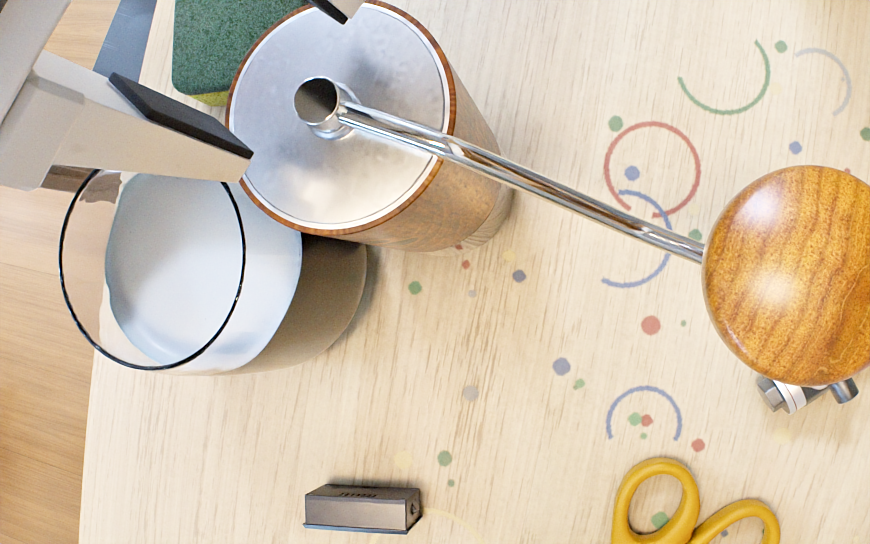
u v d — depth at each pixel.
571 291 0.313
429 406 0.322
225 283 0.250
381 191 0.169
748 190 0.133
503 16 0.314
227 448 0.336
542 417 0.316
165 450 0.341
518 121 0.314
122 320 0.252
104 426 0.346
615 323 0.310
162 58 0.337
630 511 0.311
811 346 0.128
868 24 0.291
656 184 0.307
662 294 0.307
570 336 0.313
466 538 0.322
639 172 0.307
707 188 0.304
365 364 0.326
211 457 0.338
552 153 0.312
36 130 0.099
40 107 0.097
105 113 0.111
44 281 1.303
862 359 0.129
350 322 0.326
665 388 0.308
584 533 0.314
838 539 0.299
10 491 1.330
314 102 0.158
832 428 0.298
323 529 0.301
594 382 0.312
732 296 0.131
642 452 0.310
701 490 0.307
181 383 0.339
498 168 0.162
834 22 0.294
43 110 0.098
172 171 0.134
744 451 0.304
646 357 0.309
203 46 0.300
